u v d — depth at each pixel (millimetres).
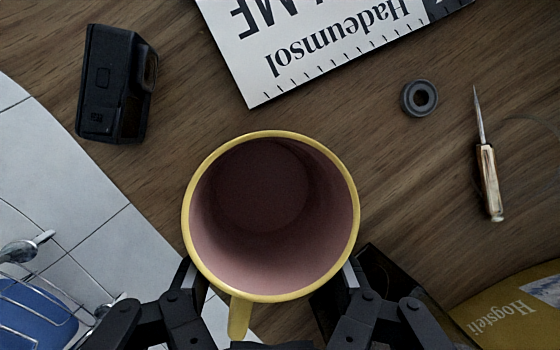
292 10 213
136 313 115
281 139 148
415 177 253
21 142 906
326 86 234
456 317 264
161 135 225
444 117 249
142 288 1009
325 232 174
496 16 243
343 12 217
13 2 205
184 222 135
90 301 994
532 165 265
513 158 262
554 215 274
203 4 205
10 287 816
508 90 253
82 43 210
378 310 120
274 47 215
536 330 235
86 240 966
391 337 123
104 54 166
